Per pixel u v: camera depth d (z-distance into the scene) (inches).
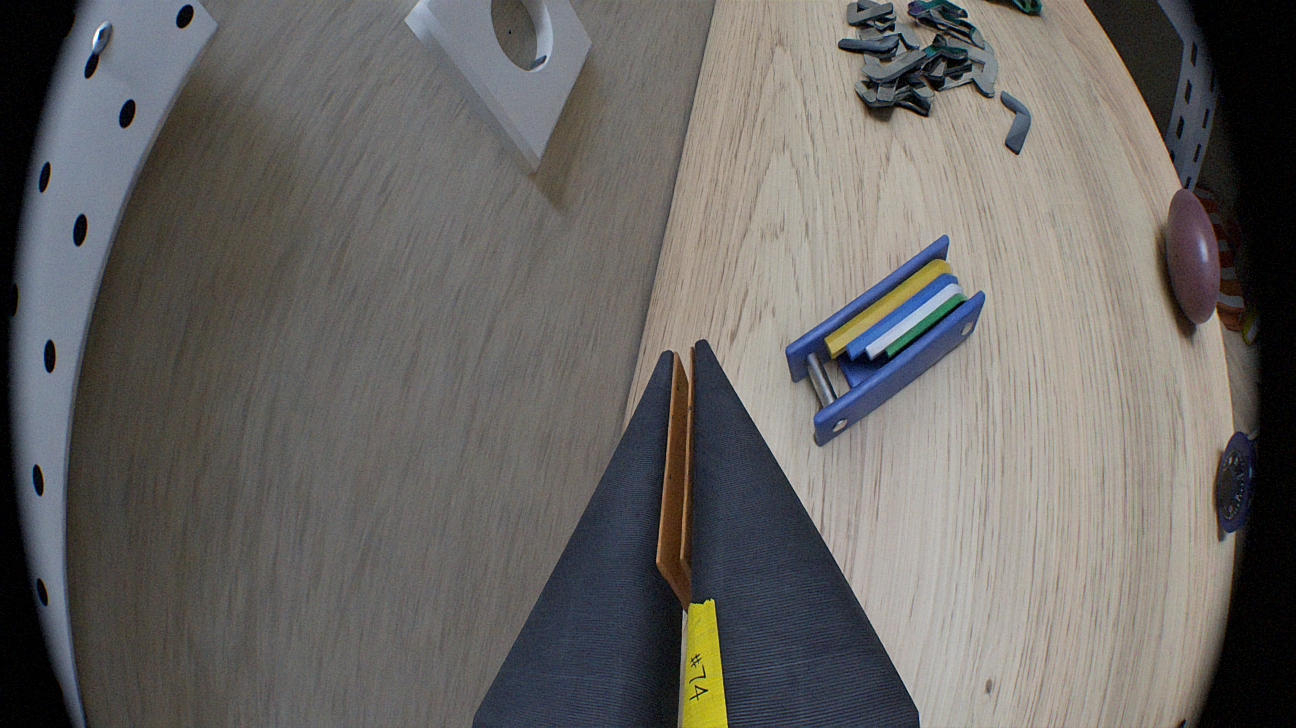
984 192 6.79
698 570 2.36
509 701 2.11
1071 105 5.42
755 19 13.14
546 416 7.71
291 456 3.61
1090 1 6.51
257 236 3.08
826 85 10.27
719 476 2.70
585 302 8.61
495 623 6.56
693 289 10.12
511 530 6.95
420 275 5.24
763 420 8.11
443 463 5.70
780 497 2.40
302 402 3.76
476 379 6.24
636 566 2.54
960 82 7.72
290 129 3.24
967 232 6.84
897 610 5.56
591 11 8.10
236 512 2.88
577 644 2.25
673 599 2.70
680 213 11.26
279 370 3.47
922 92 7.92
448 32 4.69
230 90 2.37
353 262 4.30
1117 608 2.57
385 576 4.74
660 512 2.86
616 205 9.44
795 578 1.99
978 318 6.25
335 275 4.09
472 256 6.03
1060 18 5.82
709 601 2.14
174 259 2.09
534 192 7.12
